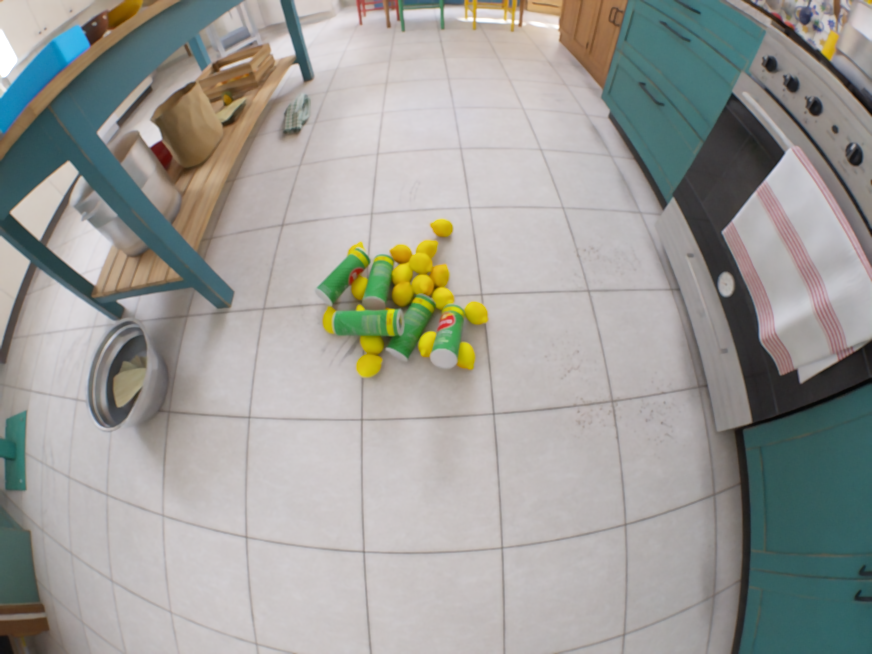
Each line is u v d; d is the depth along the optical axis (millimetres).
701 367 865
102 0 1117
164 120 817
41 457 770
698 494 712
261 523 750
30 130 248
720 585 572
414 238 1087
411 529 746
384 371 913
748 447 634
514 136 1304
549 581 669
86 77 302
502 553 711
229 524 744
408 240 1085
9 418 821
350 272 926
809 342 377
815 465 379
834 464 318
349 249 1014
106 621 518
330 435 848
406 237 1090
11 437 777
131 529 705
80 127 330
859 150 180
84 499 725
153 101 2056
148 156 751
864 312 228
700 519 679
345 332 861
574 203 1135
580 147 1276
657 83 851
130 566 647
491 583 679
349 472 808
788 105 333
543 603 645
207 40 2491
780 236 427
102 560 634
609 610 612
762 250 490
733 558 601
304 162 1292
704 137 713
